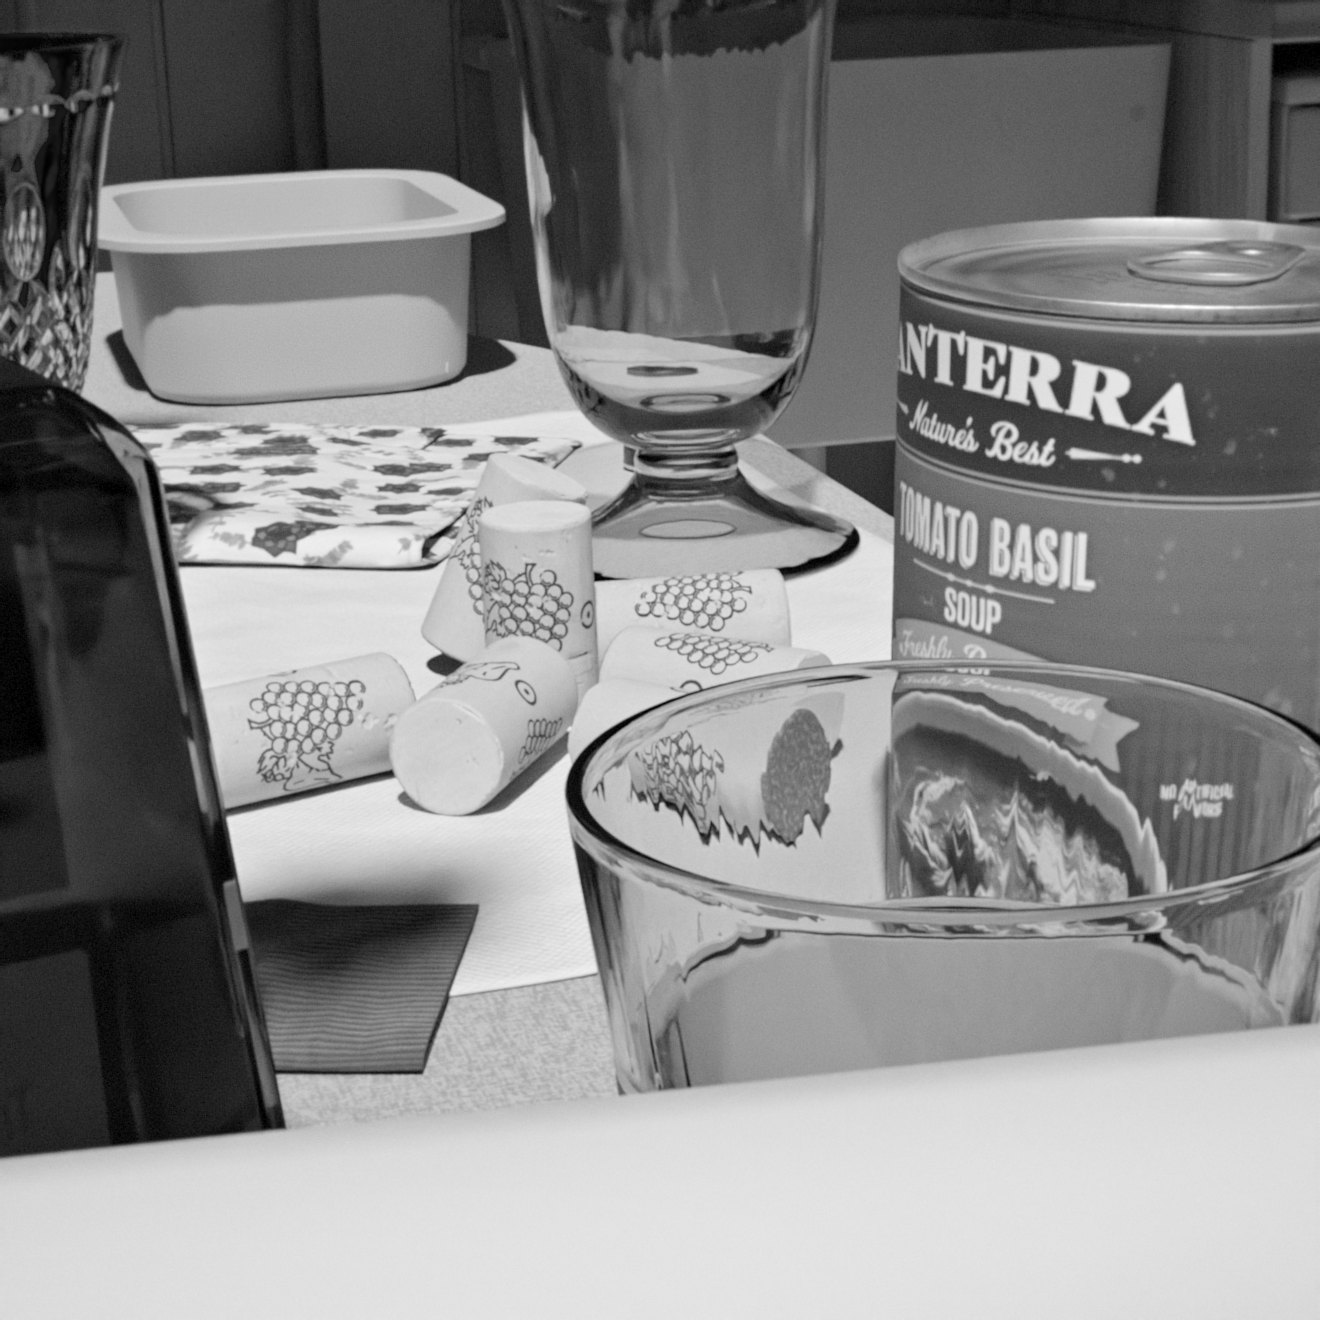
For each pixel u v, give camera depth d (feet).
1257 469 1.305
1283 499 1.312
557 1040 1.412
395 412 3.020
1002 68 7.825
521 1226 0.369
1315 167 7.879
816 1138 0.390
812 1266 0.371
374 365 3.092
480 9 9.283
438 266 3.087
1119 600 1.331
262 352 3.053
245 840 1.709
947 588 1.392
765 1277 0.369
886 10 9.663
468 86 9.343
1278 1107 0.405
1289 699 1.345
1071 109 7.922
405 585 2.295
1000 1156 0.390
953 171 7.887
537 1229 0.368
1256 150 7.830
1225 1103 0.405
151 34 9.019
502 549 1.873
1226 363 1.289
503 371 3.239
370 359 3.088
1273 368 1.291
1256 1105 0.405
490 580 1.889
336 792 1.791
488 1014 1.446
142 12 8.993
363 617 2.203
